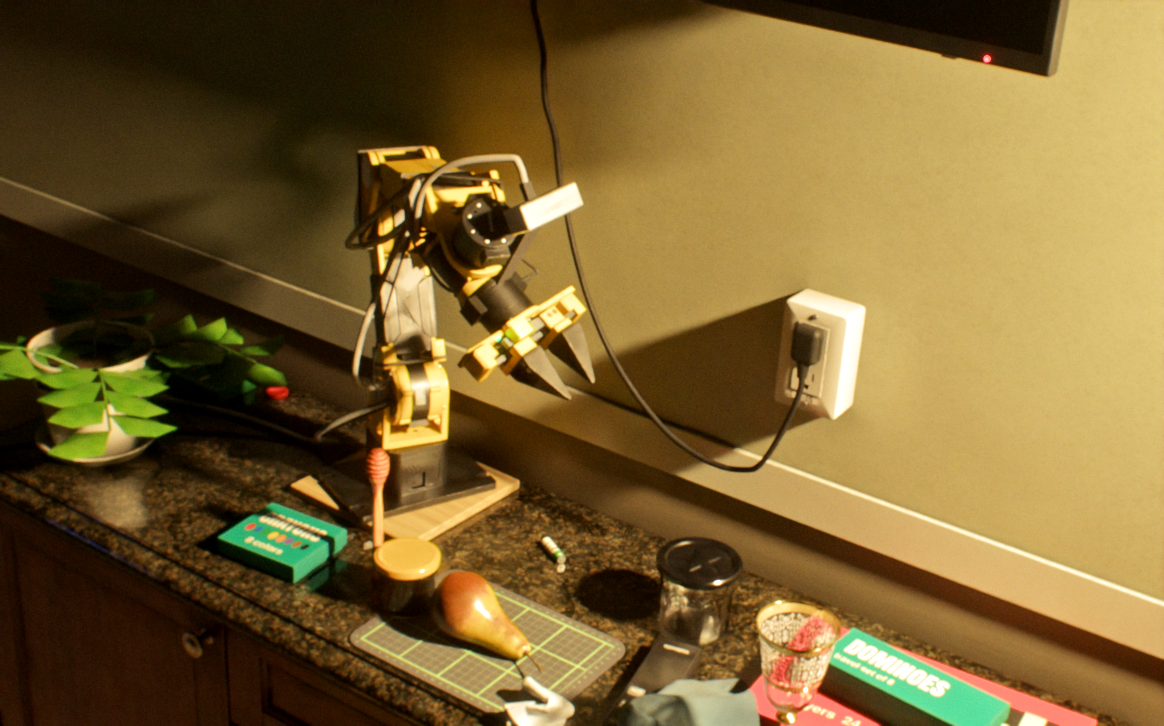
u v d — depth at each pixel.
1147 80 1.314
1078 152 1.366
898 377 1.532
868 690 1.407
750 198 1.563
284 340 2.008
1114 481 1.441
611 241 1.673
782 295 1.577
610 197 1.656
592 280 1.703
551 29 1.632
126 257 2.126
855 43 1.450
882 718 1.410
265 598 1.569
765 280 1.582
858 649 1.452
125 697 1.781
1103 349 1.408
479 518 1.758
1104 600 1.475
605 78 1.614
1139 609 1.458
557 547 1.716
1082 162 1.367
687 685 1.441
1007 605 1.543
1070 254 1.398
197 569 1.605
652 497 1.749
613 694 1.478
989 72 1.388
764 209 1.558
